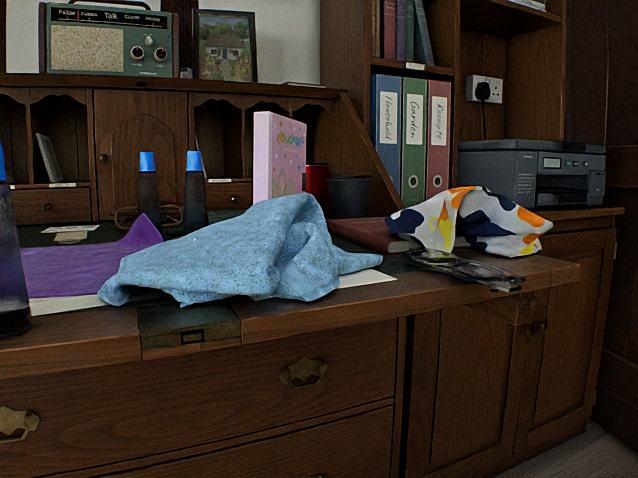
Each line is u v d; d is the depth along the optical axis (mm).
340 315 347
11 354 250
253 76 990
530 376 1109
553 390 1173
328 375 785
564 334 1154
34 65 942
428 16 1206
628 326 1235
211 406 698
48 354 259
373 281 413
